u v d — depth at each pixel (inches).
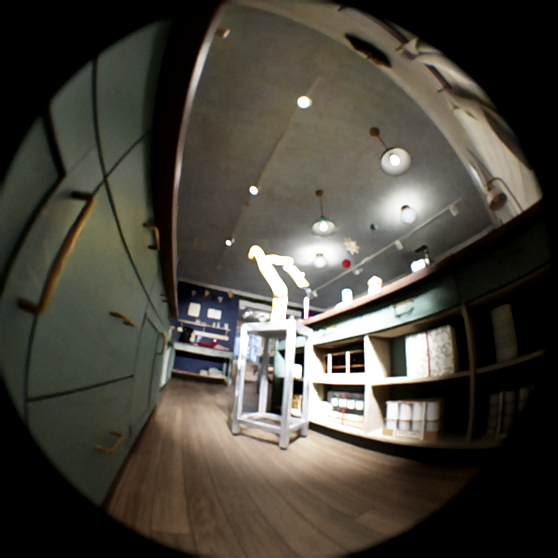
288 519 11.87
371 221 113.74
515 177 14.77
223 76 46.74
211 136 71.95
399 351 41.74
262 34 31.16
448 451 16.18
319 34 29.35
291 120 63.80
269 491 18.44
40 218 3.80
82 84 2.43
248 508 13.91
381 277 179.19
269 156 81.79
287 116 62.82
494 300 19.67
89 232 7.83
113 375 14.13
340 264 164.77
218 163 85.88
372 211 105.95
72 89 2.17
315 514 12.52
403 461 21.86
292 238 138.60
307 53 37.27
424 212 97.13
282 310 58.50
